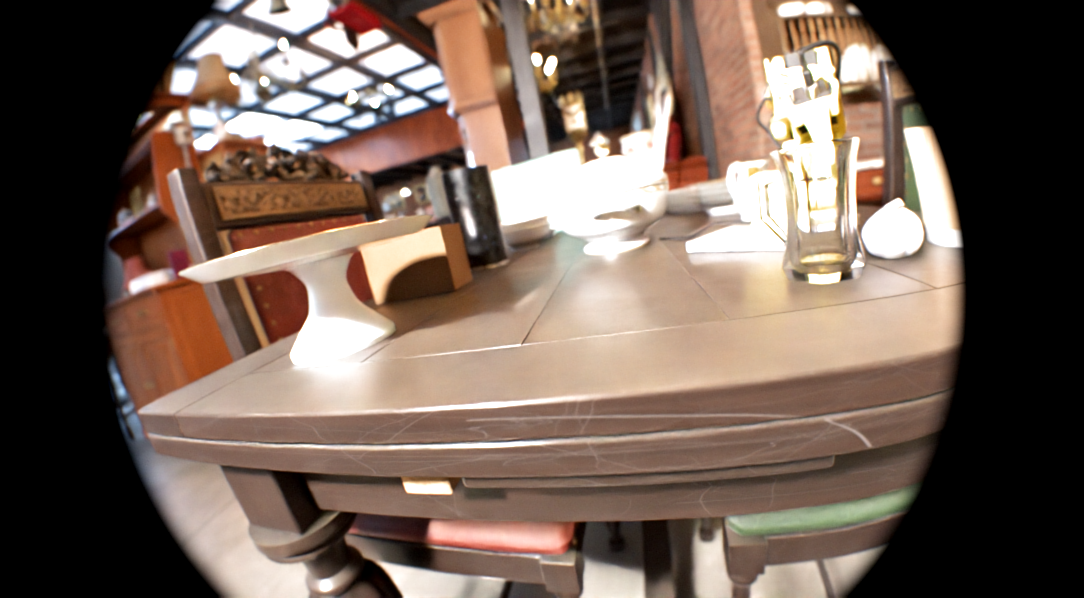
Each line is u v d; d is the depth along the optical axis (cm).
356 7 220.8
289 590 89.3
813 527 36.7
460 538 46.0
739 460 17.7
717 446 17.8
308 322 36.5
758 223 44.5
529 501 30.0
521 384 21.3
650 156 220.3
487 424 20.2
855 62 119.3
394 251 57.8
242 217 50.9
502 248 77.8
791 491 25.0
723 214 86.4
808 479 24.5
